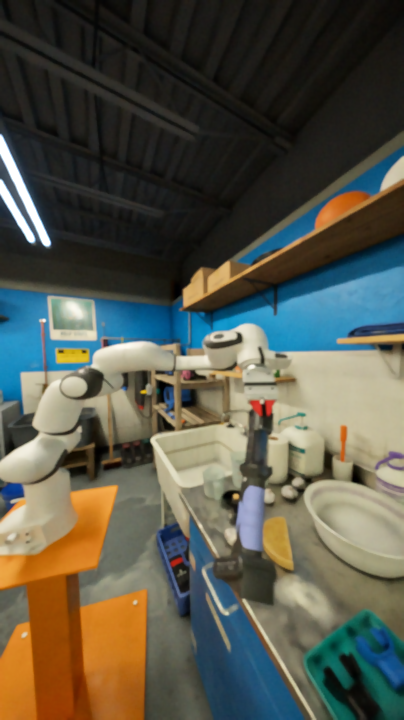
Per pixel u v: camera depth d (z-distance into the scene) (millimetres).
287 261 849
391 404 702
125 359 557
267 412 427
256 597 234
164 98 1005
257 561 260
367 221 597
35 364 2144
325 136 1013
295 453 812
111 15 757
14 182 949
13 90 991
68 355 2267
